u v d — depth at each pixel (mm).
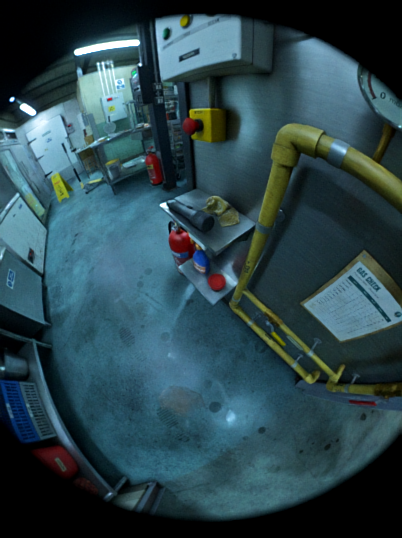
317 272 303
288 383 701
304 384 618
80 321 934
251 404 653
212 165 363
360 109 60
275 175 188
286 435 493
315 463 284
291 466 324
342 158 99
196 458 445
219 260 690
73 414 512
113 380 722
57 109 1321
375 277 175
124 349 847
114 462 346
